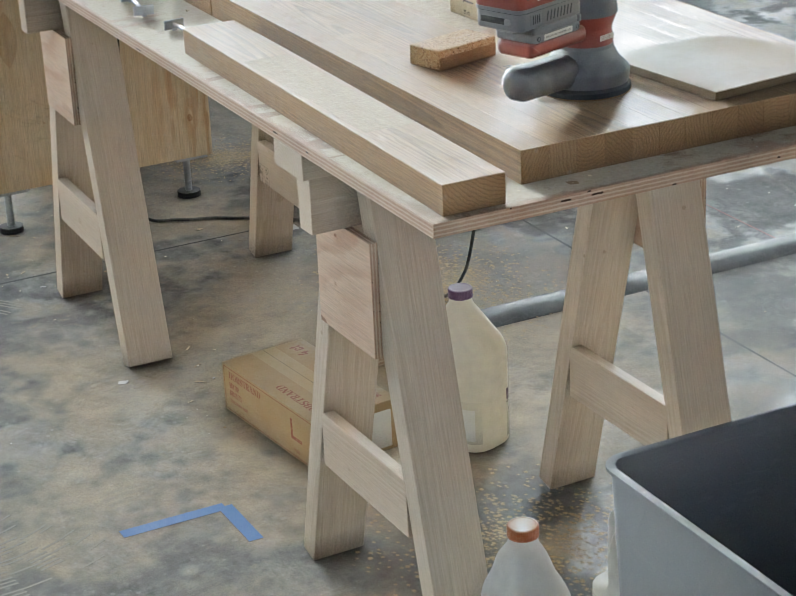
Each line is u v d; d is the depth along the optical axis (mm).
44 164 4582
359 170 2524
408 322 2739
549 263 4314
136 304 3877
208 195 4821
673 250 2920
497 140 2477
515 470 3435
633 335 3941
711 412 2976
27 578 3171
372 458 2880
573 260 3128
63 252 4188
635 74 2706
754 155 2516
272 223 4391
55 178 4097
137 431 3643
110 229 3842
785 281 4161
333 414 3005
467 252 4396
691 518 2159
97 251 3919
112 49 3809
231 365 3662
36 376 3887
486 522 3271
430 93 2667
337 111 2624
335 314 2853
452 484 2792
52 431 3659
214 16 3269
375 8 3100
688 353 2948
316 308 4140
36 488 3454
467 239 4470
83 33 3783
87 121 3803
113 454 3561
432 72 2759
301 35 2971
